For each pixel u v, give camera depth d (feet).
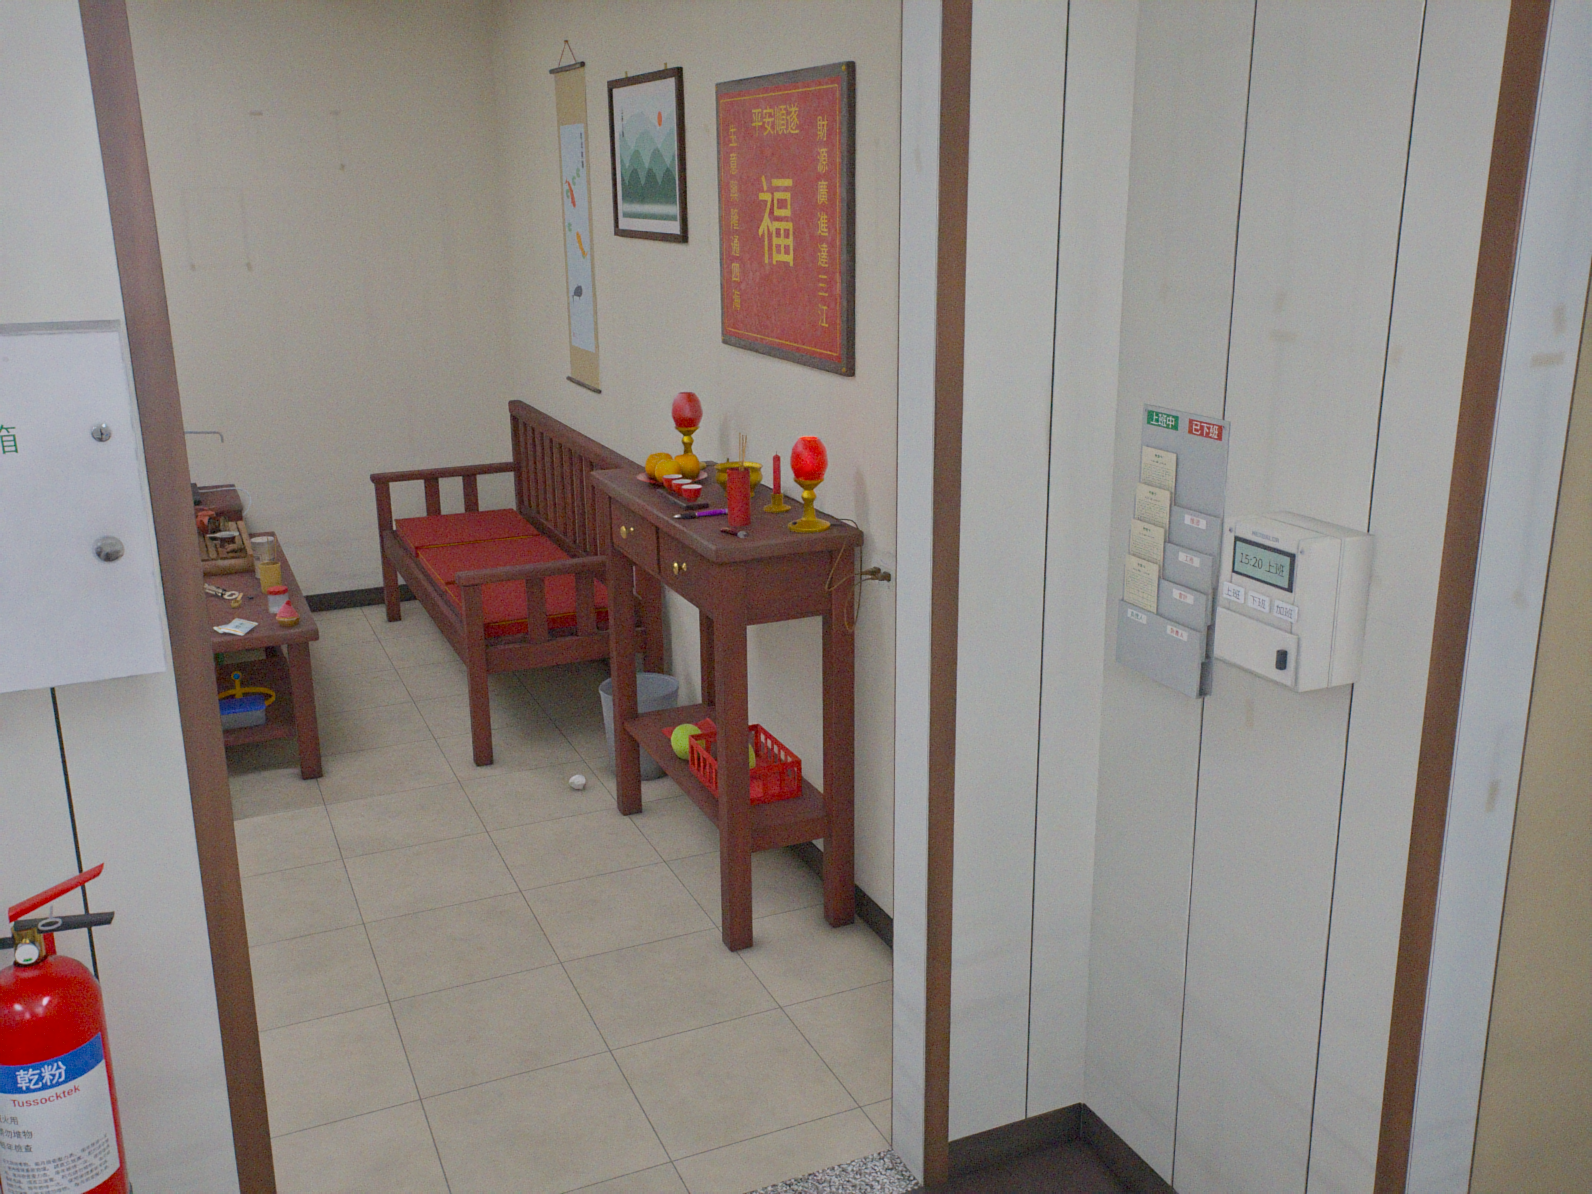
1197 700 7.739
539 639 15.308
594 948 11.688
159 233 18.944
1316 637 6.480
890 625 10.965
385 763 15.451
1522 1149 7.222
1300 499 6.865
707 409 14.020
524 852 13.365
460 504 21.370
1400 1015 6.665
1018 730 8.360
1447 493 6.088
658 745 13.204
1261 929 7.498
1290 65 6.610
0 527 5.591
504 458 21.463
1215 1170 8.113
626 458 16.095
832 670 11.331
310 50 19.124
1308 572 6.370
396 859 13.269
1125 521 8.125
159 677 6.396
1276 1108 7.572
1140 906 8.446
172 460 6.179
